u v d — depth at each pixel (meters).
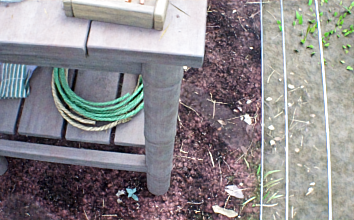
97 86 1.189
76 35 0.567
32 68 1.169
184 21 0.584
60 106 1.124
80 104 1.110
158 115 0.810
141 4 0.552
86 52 0.578
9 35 0.563
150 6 0.549
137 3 0.583
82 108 1.115
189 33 0.577
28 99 1.162
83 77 1.199
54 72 1.149
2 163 1.258
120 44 0.564
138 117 1.158
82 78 1.197
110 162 1.125
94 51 0.571
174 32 0.576
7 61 0.719
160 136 0.895
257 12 1.595
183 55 0.564
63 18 0.578
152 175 1.133
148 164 1.085
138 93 1.187
